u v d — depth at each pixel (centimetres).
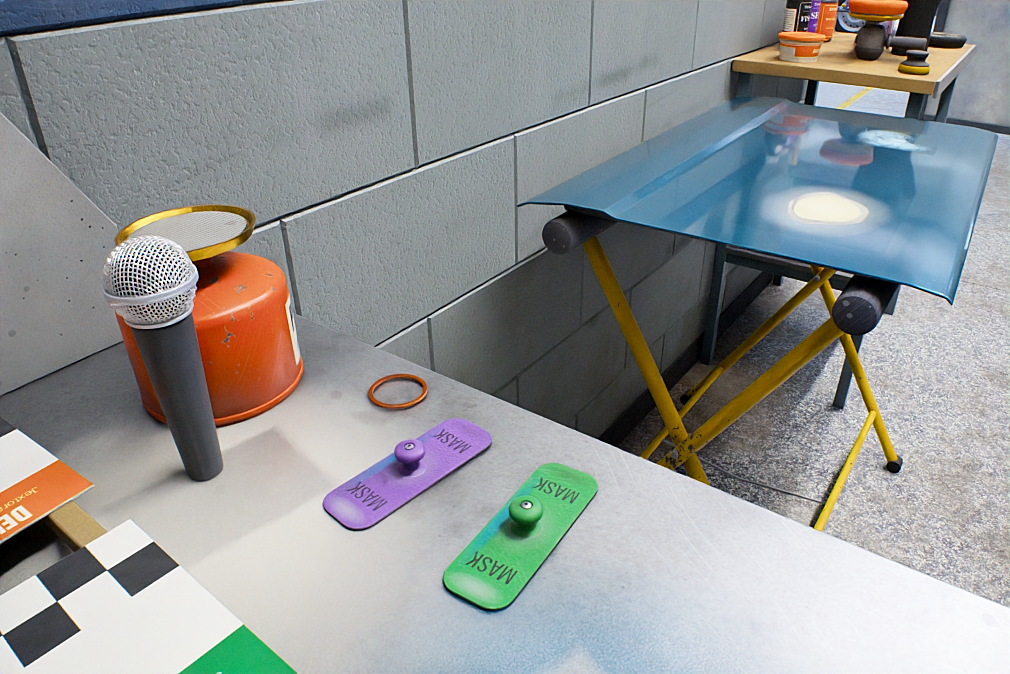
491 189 107.4
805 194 100.3
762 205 96.5
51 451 47.9
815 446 179.7
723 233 87.8
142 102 61.7
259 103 71.3
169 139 64.7
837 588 36.9
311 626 35.5
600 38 119.8
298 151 77.0
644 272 164.3
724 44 164.3
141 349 39.7
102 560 35.4
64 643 31.1
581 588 37.4
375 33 80.7
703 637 34.6
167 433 49.6
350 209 85.7
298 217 79.7
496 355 122.4
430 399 52.8
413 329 102.1
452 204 101.0
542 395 140.7
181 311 39.1
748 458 176.3
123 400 53.2
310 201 80.4
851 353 164.7
